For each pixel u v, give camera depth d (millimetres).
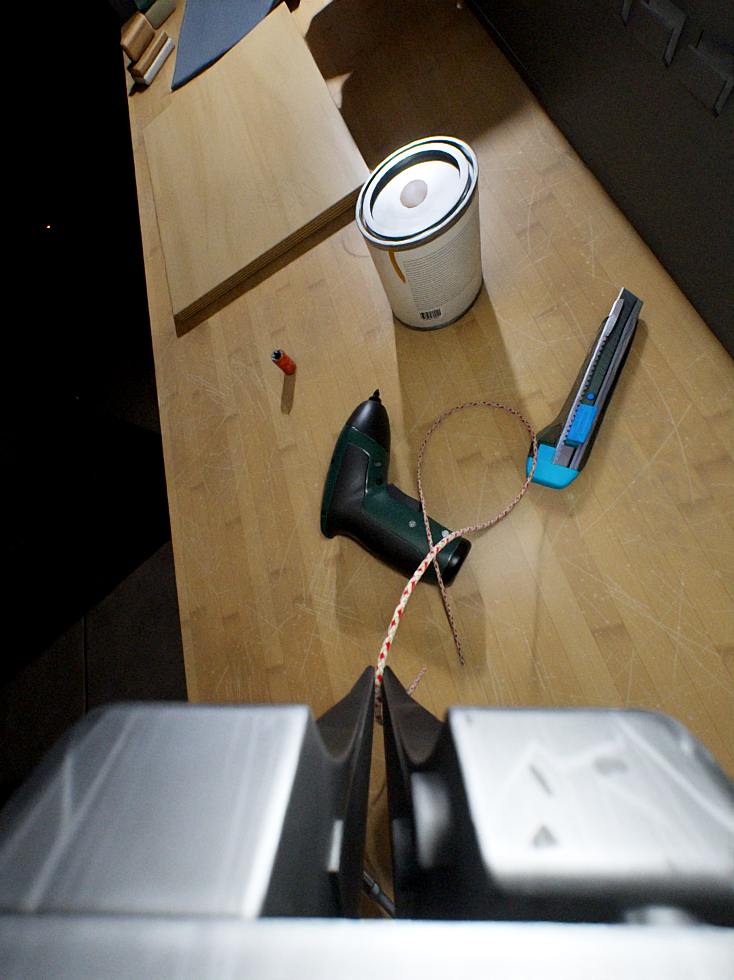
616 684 221
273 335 390
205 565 358
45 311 2583
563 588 242
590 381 255
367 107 413
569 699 228
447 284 271
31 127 1934
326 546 313
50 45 1685
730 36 167
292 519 332
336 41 460
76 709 1657
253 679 312
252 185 436
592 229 286
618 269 273
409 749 58
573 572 242
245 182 442
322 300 375
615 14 214
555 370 274
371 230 247
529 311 291
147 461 1410
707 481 226
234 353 407
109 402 2067
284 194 411
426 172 243
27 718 1763
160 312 475
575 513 249
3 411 1003
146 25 596
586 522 245
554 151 313
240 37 539
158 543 1690
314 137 413
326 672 289
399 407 316
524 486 241
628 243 274
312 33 483
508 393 283
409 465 301
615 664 223
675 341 249
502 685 243
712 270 223
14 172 3375
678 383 243
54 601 1875
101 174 2262
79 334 2346
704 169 203
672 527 227
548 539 251
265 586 327
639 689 216
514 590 252
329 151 398
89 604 1773
